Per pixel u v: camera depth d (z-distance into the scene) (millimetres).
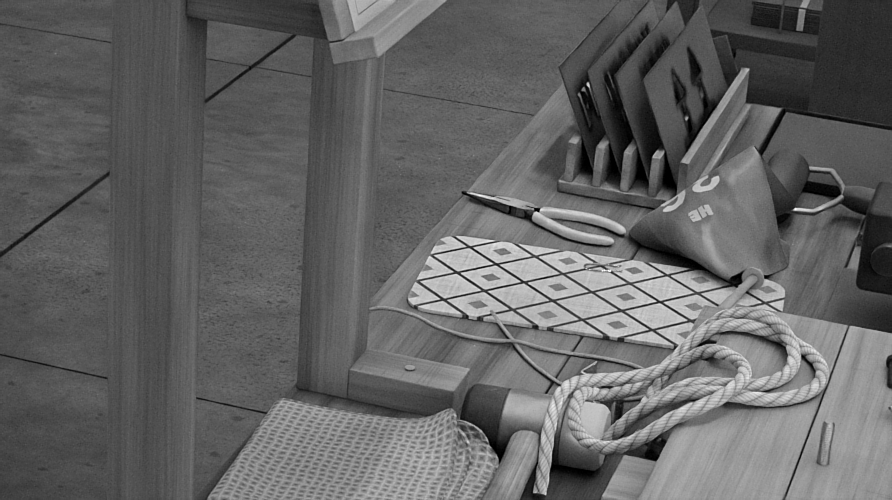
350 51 1110
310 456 1514
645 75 2070
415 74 4210
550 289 1815
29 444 2781
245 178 3661
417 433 1552
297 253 3393
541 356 1707
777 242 1893
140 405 1283
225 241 3416
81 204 3509
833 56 2394
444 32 4463
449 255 1864
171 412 1282
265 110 3968
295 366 3039
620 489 1395
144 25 1192
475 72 4246
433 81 4180
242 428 2863
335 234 1571
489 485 1464
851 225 2002
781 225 1990
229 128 3871
